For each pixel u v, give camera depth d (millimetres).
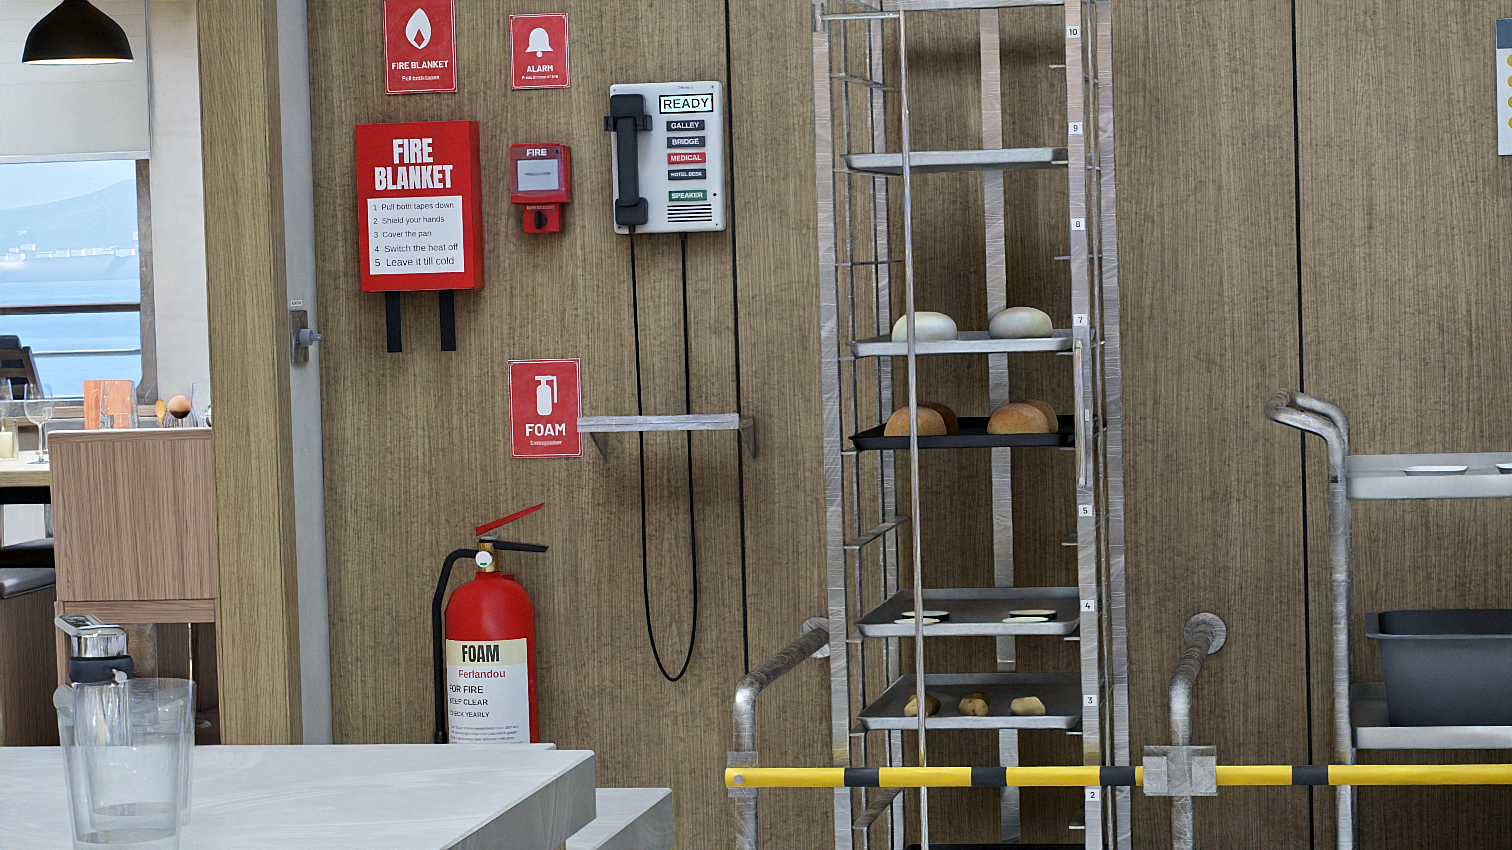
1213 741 5813
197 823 2413
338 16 5999
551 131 5947
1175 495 5803
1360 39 5716
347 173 6010
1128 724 5749
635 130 5844
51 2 11818
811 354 5892
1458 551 5731
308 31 6009
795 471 5907
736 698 5230
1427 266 5716
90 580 9294
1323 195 5738
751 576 5929
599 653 5979
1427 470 5182
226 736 5835
